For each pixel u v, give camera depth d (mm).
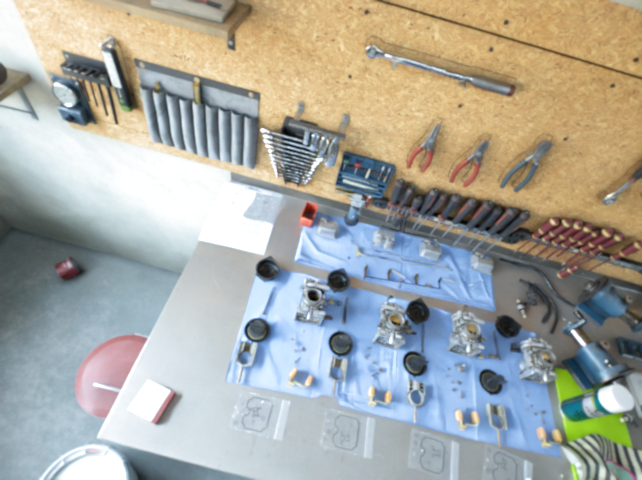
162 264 2000
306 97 978
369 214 1317
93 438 1518
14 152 1479
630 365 1159
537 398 1035
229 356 953
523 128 923
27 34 1034
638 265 1194
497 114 908
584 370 1087
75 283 1895
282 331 1018
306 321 1040
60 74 1079
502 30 761
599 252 1197
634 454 971
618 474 940
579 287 1318
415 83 888
